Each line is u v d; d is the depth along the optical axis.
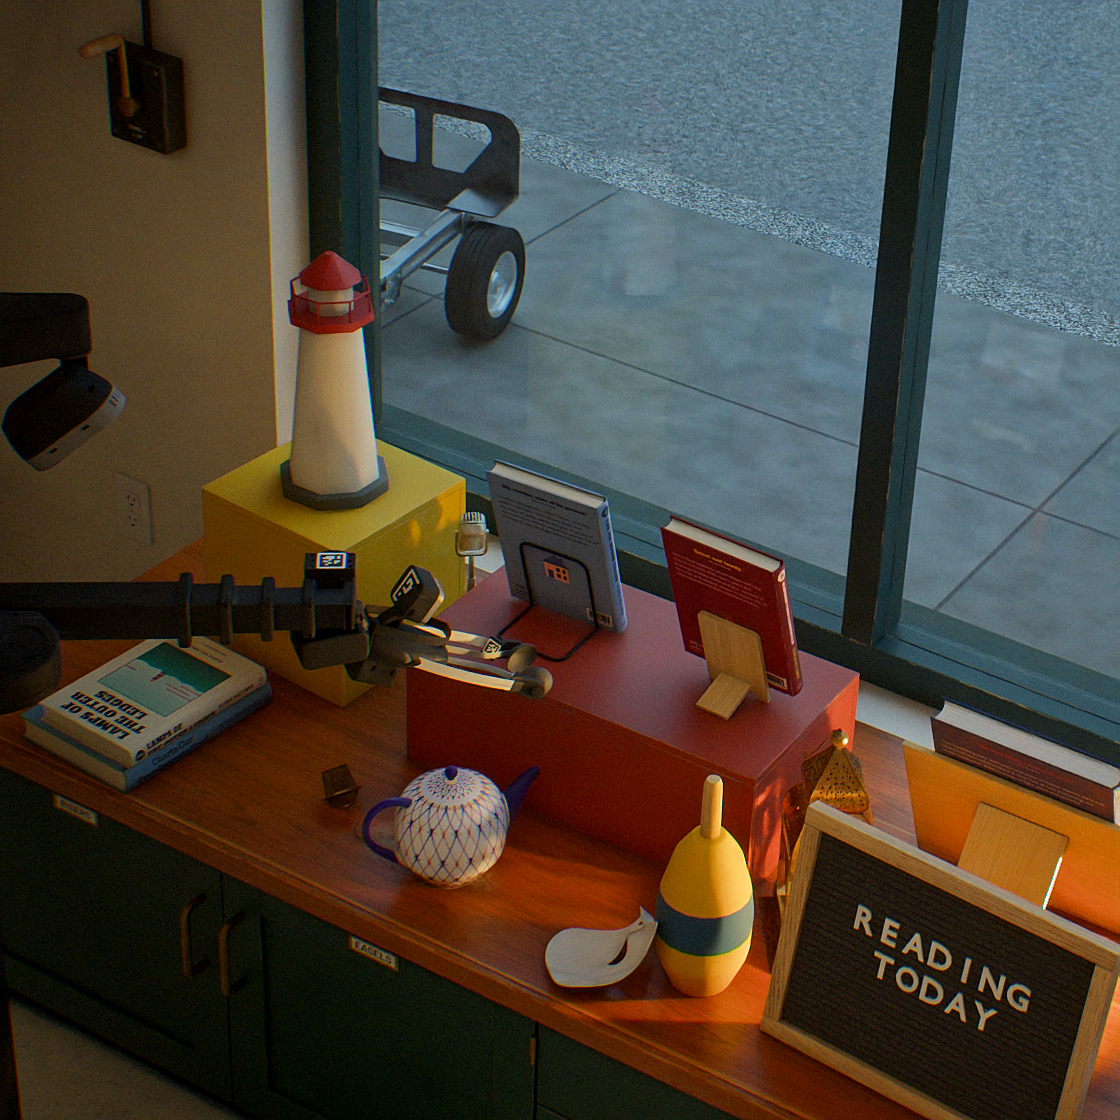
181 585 2.626
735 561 3.033
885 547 3.483
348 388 3.335
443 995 3.085
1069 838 3.055
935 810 3.173
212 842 3.163
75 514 4.156
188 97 3.643
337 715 3.410
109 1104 3.499
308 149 3.689
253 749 3.330
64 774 3.251
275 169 3.641
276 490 3.420
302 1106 3.328
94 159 3.790
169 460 3.988
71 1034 3.606
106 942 3.402
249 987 3.273
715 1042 2.940
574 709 3.162
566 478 3.974
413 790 3.086
